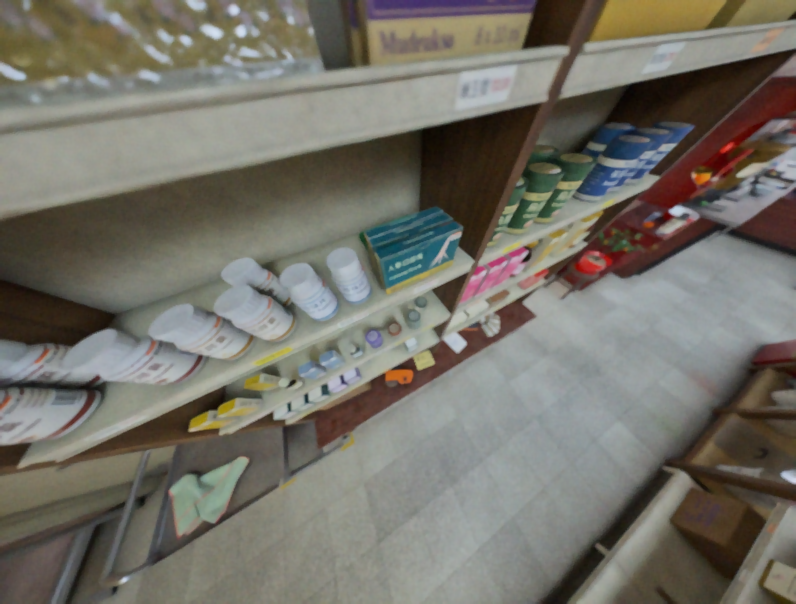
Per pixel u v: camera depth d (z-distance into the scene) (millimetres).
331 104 113
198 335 221
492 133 237
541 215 422
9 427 193
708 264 2265
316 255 423
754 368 1509
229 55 133
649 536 985
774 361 1468
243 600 1025
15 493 763
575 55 159
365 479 1293
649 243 1527
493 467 1285
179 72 130
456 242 312
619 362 1647
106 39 112
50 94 116
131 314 350
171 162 101
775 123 1846
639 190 555
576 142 611
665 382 1527
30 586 987
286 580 1056
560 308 2029
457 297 510
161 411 265
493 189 268
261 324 243
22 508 870
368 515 1187
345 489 1269
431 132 340
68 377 240
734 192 1722
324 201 377
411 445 1390
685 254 2394
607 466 1249
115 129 86
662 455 1263
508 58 136
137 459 1042
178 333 203
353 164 351
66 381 240
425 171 408
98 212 250
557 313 1994
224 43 129
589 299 2074
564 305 2049
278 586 1045
